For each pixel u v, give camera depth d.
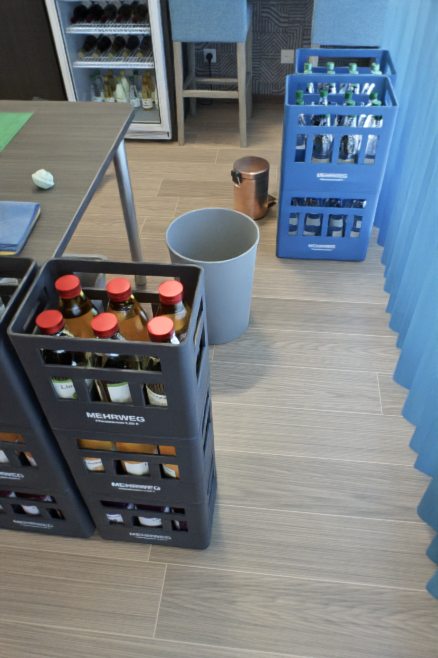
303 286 2.214
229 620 1.324
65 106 1.756
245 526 1.494
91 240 2.487
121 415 1.005
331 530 1.479
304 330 2.032
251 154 3.038
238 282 1.781
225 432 1.717
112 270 1.016
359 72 2.302
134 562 1.432
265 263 2.329
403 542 1.450
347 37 2.591
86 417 1.024
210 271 1.704
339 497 1.548
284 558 1.428
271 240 2.448
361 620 1.315
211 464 1.396
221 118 3.390
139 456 1.110
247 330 2.041
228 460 1.644
